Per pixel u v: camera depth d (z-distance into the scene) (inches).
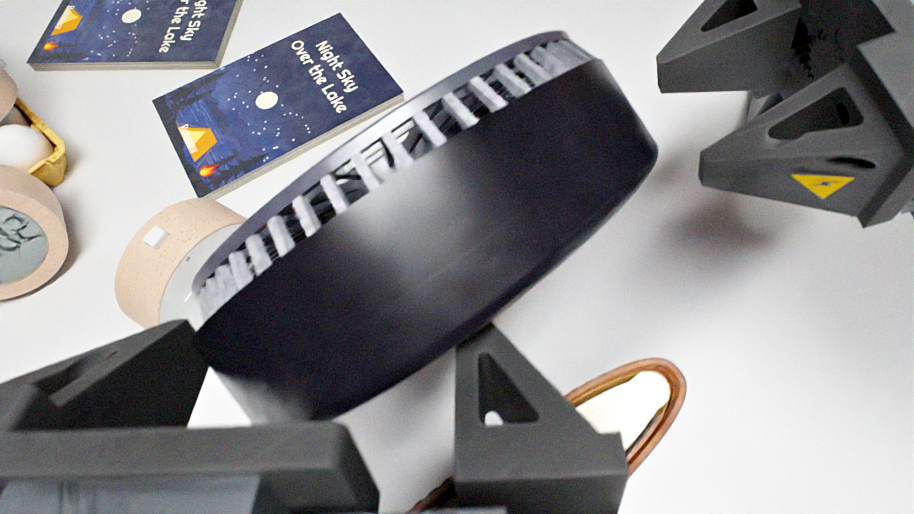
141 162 18.66
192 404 5.12
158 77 20.55
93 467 2.90
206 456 2.90
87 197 18.04
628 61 20.22
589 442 3.81
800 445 13.78
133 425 4.27
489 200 3.68
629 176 4.45
